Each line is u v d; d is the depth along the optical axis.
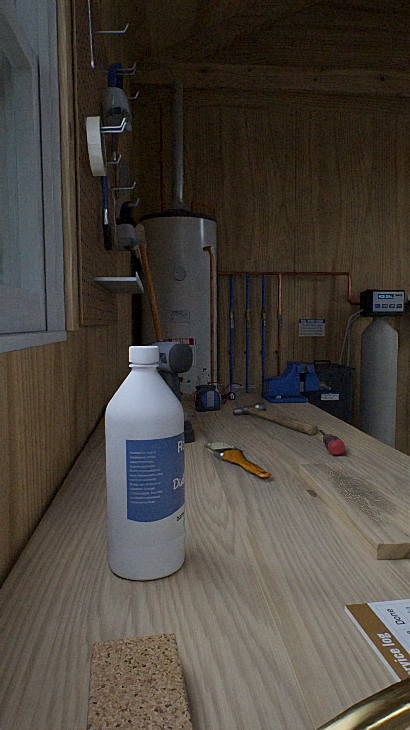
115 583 0.485
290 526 0.619
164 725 0.280
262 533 0.599
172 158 3.087
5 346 0.533
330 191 3.550
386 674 0.359
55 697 0.338
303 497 0.721
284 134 3.486
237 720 0.318
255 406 1.376
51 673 0.361
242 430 1.168
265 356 3.587
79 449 1.013
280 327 3.520
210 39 3.040
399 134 3.562
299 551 0.551
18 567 0.518
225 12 2.963
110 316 1.459
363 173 3.562
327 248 3.583
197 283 2.961
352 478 0.747
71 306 0.871
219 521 0.635
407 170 3.590
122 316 2.259
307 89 3.160
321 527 0.615
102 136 1.007
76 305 0.910
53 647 0.390
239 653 0.382
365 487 0.707
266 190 3.507
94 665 0.329
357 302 3.555
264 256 3.545
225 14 2.985
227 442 1.052
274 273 3.480
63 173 0.851
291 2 3.067
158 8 2.599
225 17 3.018
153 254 2.954
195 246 2.936
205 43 3.040
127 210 1.666
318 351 3.642
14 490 0.560
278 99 3.461
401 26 3.498
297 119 3.485
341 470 0.790
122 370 2.220
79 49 0.926
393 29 3.495
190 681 0.353
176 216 2.890
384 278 3.642
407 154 3.580
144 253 1.937
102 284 1.188
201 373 3.021
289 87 3.149
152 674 0.320
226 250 3.516
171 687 0.309
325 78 3.165
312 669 0.364
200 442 1.053
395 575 0.498
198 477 0.816
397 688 0.107
